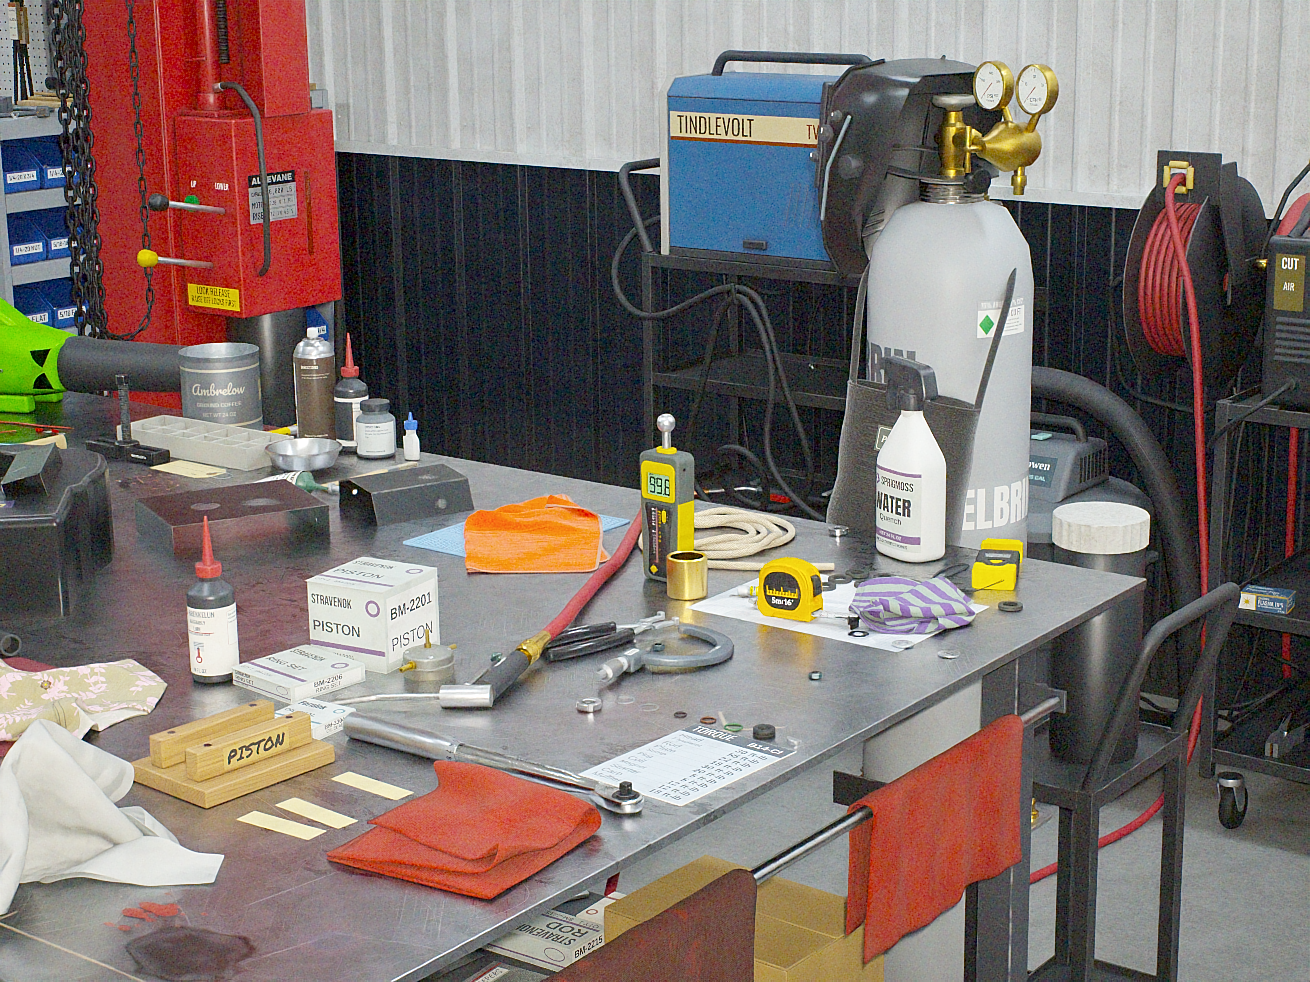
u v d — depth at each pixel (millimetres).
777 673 2516
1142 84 4849
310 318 6379
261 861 2037
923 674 2506
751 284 5442
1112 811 4455
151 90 4281
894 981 3353
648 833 2087
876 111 3094
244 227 4255
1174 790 3280
